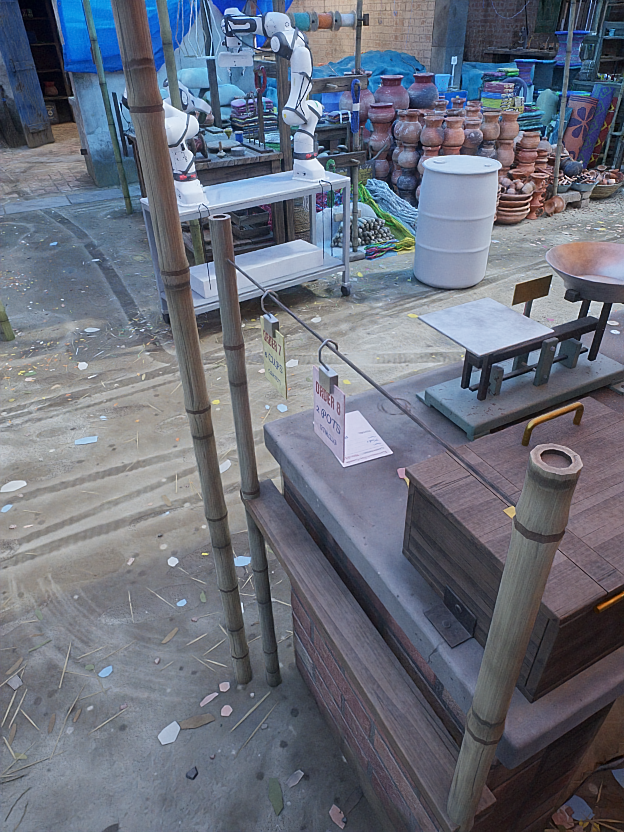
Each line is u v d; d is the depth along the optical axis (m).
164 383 2.855
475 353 0.934
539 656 0.617
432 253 3.606
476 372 1.187
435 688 0.817
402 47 7.974
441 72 7.432
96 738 1.454
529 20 10.718
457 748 0.745
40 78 9.907
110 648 1.661
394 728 0.768
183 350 0.969
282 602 1.774
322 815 1.302
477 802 0.647
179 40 5.808
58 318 3.510
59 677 1.592
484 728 0.544
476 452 0.776
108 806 1.328
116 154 5.029
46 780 1.377
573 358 1.172
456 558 0.712
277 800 1.326
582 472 0.737
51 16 9.259
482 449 0.781
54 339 3.280
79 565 1.917
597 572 0.607
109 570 1.896
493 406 1.084
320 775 1.370
